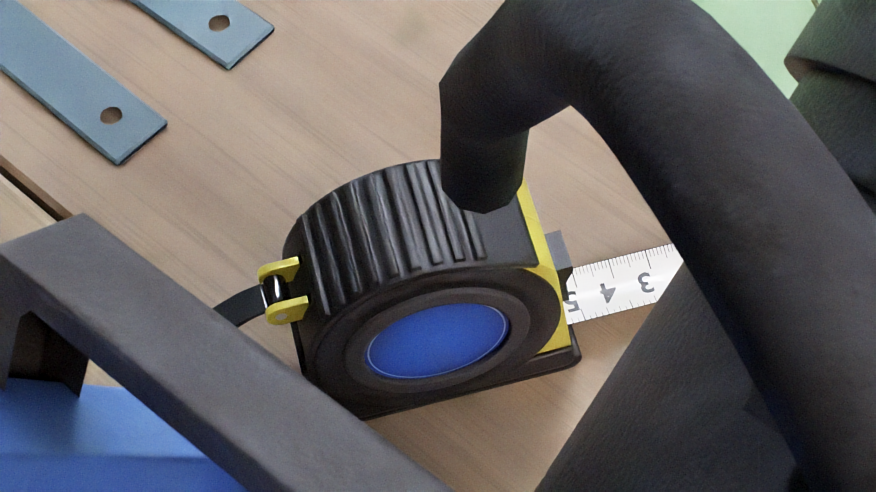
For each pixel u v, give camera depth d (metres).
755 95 0.063
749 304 0.059
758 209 0.059
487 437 0.424
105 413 0.079
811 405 0.056
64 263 0.069
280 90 0.488
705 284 0.061
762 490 0.080
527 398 0.429
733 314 0.060
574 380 0.430
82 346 0.067
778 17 1.559
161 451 0.079
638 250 0.449
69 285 0.068
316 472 0.060
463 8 0.498
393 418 0.429
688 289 0.093
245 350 0.065
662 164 0.063
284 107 0.484
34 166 0.481
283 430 0.061
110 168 0.478
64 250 0.070
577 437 0.097
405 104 0.481
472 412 0.428
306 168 0.472
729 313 0.060
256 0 0.507
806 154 0.061
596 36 0.070
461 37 0.492
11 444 0.069
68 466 0.072
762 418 0.069
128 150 0.478
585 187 0.461
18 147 0.485
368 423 0.429
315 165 0.473
